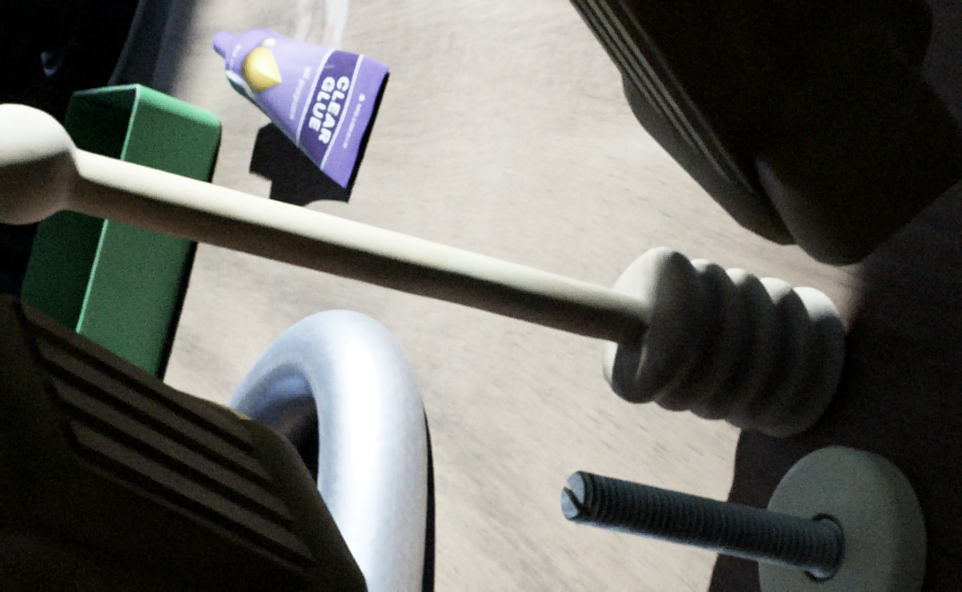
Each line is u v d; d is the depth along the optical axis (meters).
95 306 0.490
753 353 0.191
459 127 0.328
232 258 0.460
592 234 0.264
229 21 0.529
